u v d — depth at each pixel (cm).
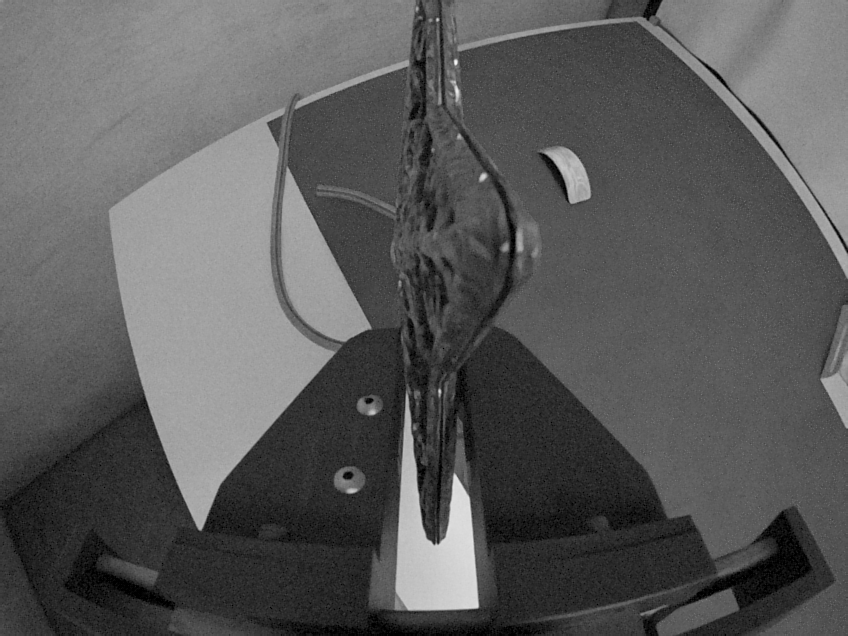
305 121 45.8
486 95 47.8
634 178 44.5
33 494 98.4
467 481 8.7
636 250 41.4
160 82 40.2
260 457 7.4
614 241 41.6
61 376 73.7
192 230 41.1
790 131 46.6
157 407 35.1
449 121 6.1
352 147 44.5
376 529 6.0
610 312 39.0
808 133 42.5
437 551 32.1
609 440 7.4
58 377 73.1
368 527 6.0
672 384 36.8
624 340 38.2
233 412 35.3
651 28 57.7
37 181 36.7
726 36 47.6
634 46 54.5
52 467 103.1
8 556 81.7
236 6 37.4
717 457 34.4
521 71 49.7
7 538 86.9
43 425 81.9
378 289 39.2
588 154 45.3
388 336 11.2
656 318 39.0
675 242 41.9
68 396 81.9
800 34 33.0
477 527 7.1
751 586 5.1
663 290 40.0
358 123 45.7
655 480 33.9
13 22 17.6
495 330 11.2
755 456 34.3
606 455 7.0
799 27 32.2
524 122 46.4
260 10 40.1
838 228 45.1
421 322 9.8
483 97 47.6
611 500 6.1
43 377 68.4
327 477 7.0
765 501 32.5
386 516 6.6
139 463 107.3
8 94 23.9
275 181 41.9
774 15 35.3
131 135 43.9
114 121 39.9
